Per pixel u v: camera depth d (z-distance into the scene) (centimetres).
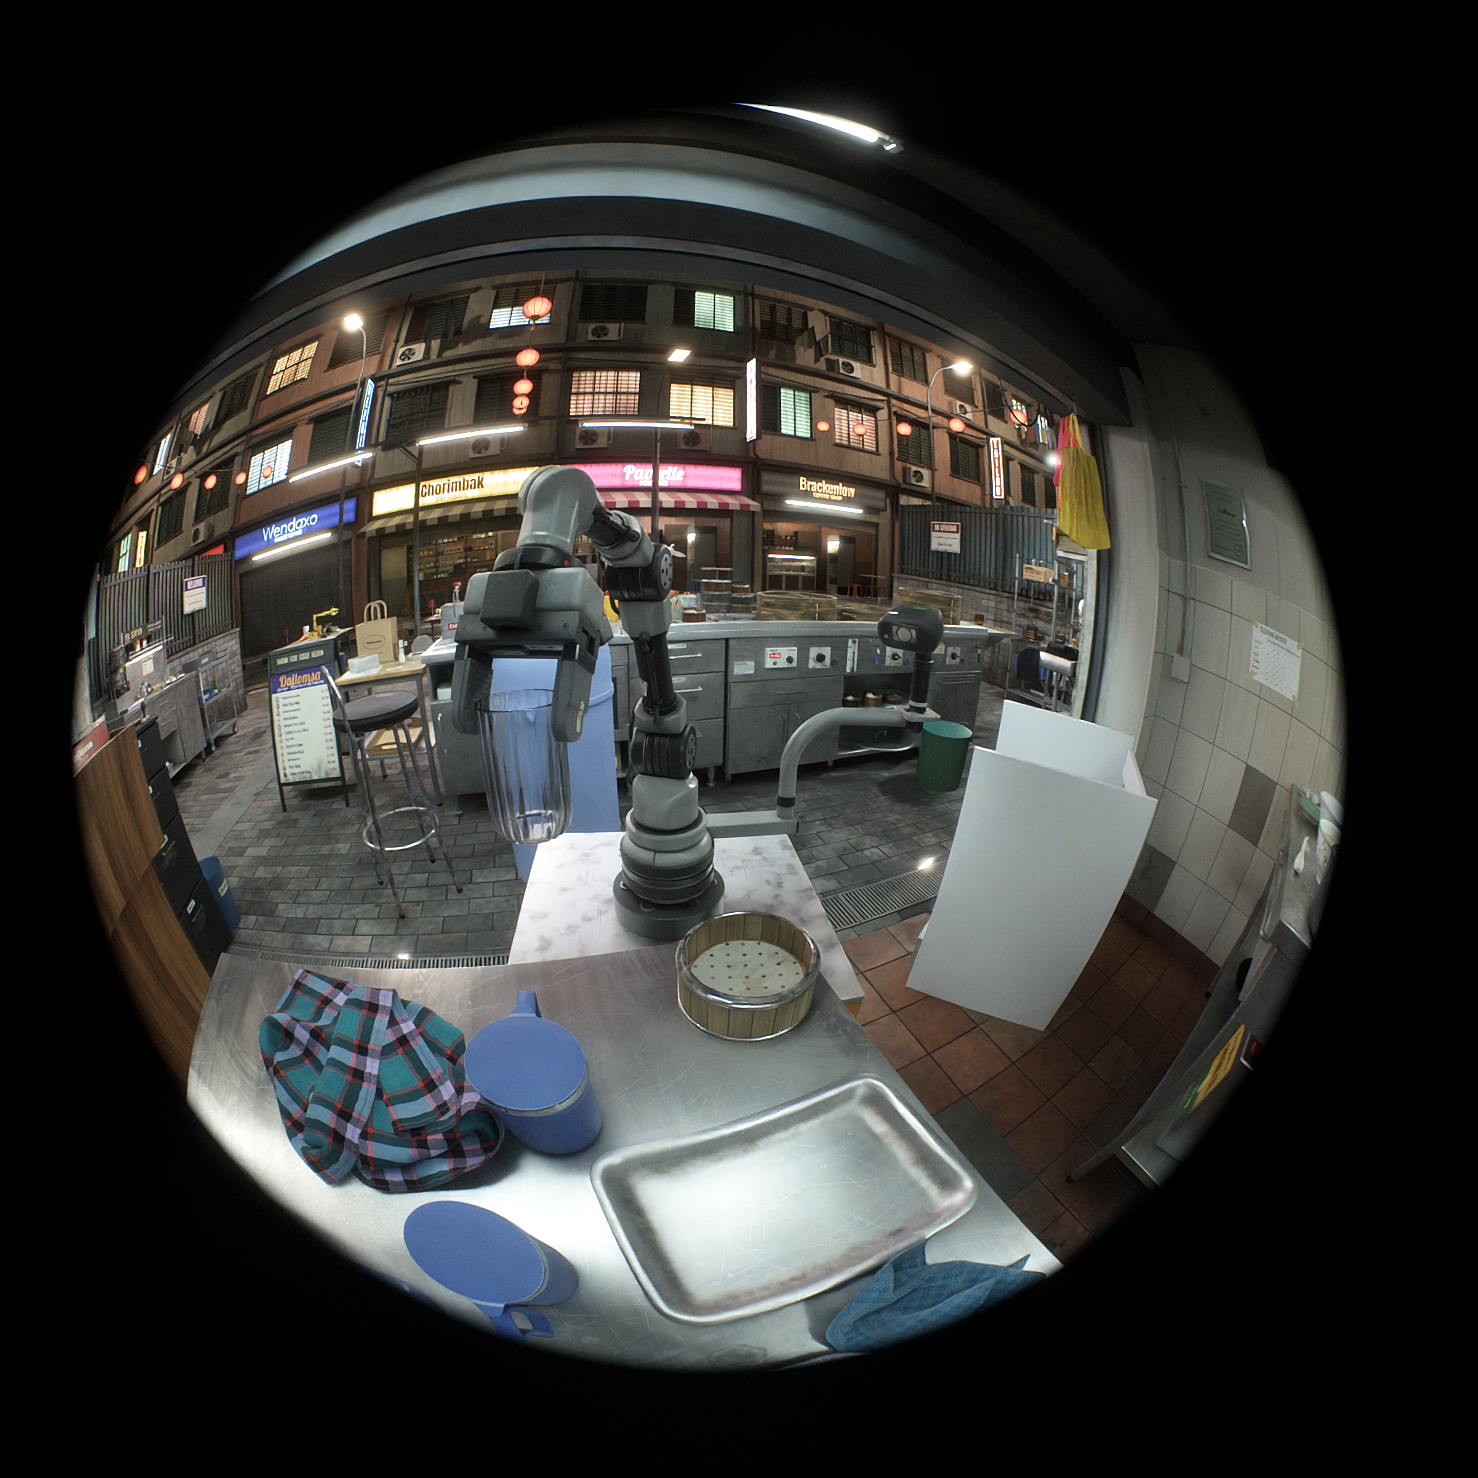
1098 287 53.2
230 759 283.2
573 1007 43.2
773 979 44.7
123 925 24.5
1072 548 186.1
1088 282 54.4
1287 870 30.2
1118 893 90.0
